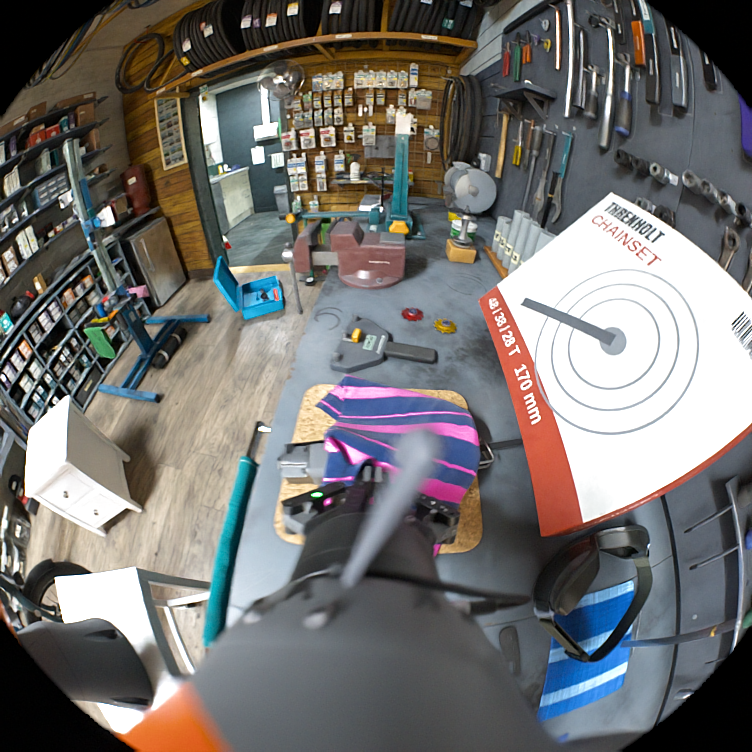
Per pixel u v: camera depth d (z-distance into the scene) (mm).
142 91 929
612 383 221
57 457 531
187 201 1940
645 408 179
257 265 2680
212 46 609
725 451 104
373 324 476
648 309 205
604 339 247
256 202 4143
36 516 631
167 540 893
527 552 237
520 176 716
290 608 54
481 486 297
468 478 261
